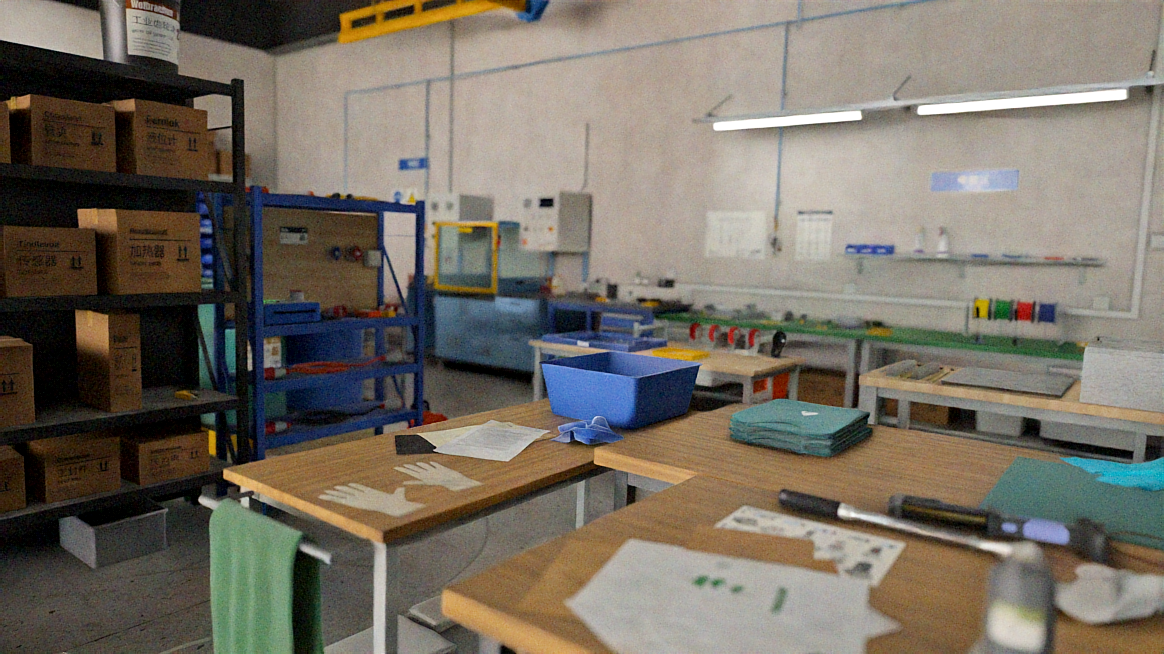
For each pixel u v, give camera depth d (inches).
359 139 390.08
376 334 176.83
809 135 246.50
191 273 127.39
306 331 145.68
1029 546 31.85
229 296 131.06
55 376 128.26
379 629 58.78
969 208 219.14
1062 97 187.80
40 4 342.23
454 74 344.85
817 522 55.41
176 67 126.69
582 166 303.58
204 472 131.55
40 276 110.70
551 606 40.99
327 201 146.90
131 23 119.93
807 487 63.63
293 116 425.12
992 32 212.89
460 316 305.26
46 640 97.88
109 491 120.40
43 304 109.34
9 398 109.48
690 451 73.84
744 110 259.77
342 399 211.32
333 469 70.93
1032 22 206.90
